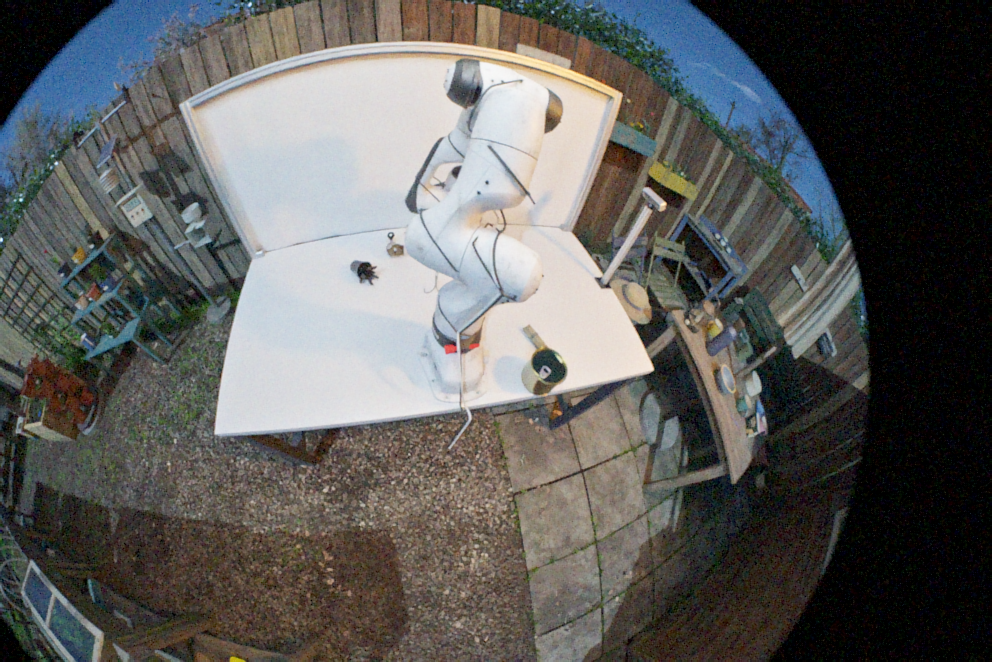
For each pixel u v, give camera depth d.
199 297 1.911
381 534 1.206
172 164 0.892
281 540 1.180
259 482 1.328
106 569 0.880
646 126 0.791
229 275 1.818
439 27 0.548
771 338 0.815
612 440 1.335
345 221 0.937
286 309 0.830
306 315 0.814
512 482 1.290
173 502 1.241
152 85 0.386
